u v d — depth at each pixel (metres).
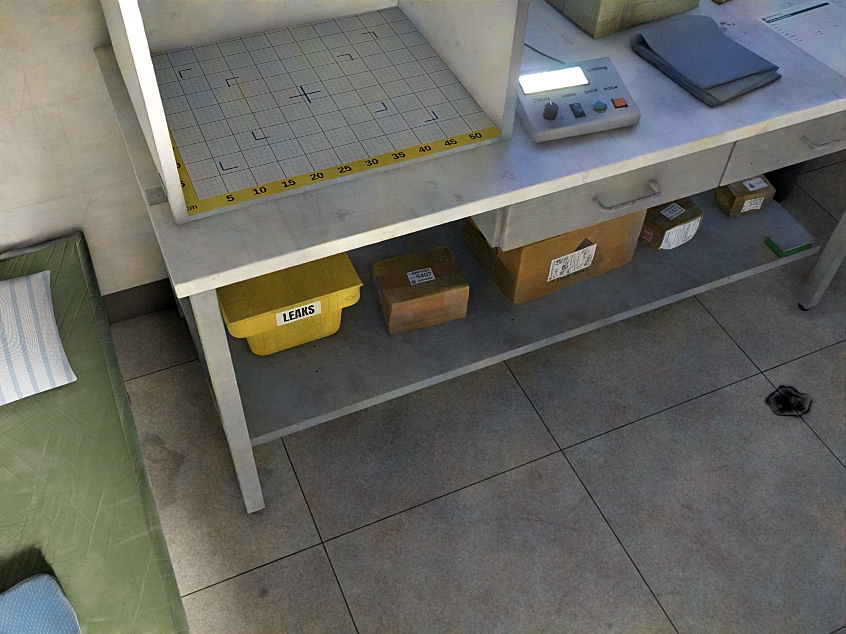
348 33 1.704
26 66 1.635
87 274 1.802
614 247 2.060
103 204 1.932
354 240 1.337
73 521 1.438
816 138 1.735
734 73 1.628
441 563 1.796
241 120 1.501
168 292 2.207
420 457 1.968
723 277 2.122
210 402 2.051
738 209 2.251
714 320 2.280
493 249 2.023
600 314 2.027
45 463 1.511
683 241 2.188
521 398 2.089
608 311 2.034
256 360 1.902
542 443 2.004
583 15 1.734
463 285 1.926
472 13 1.472
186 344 2.168
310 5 1.700
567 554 1.819
